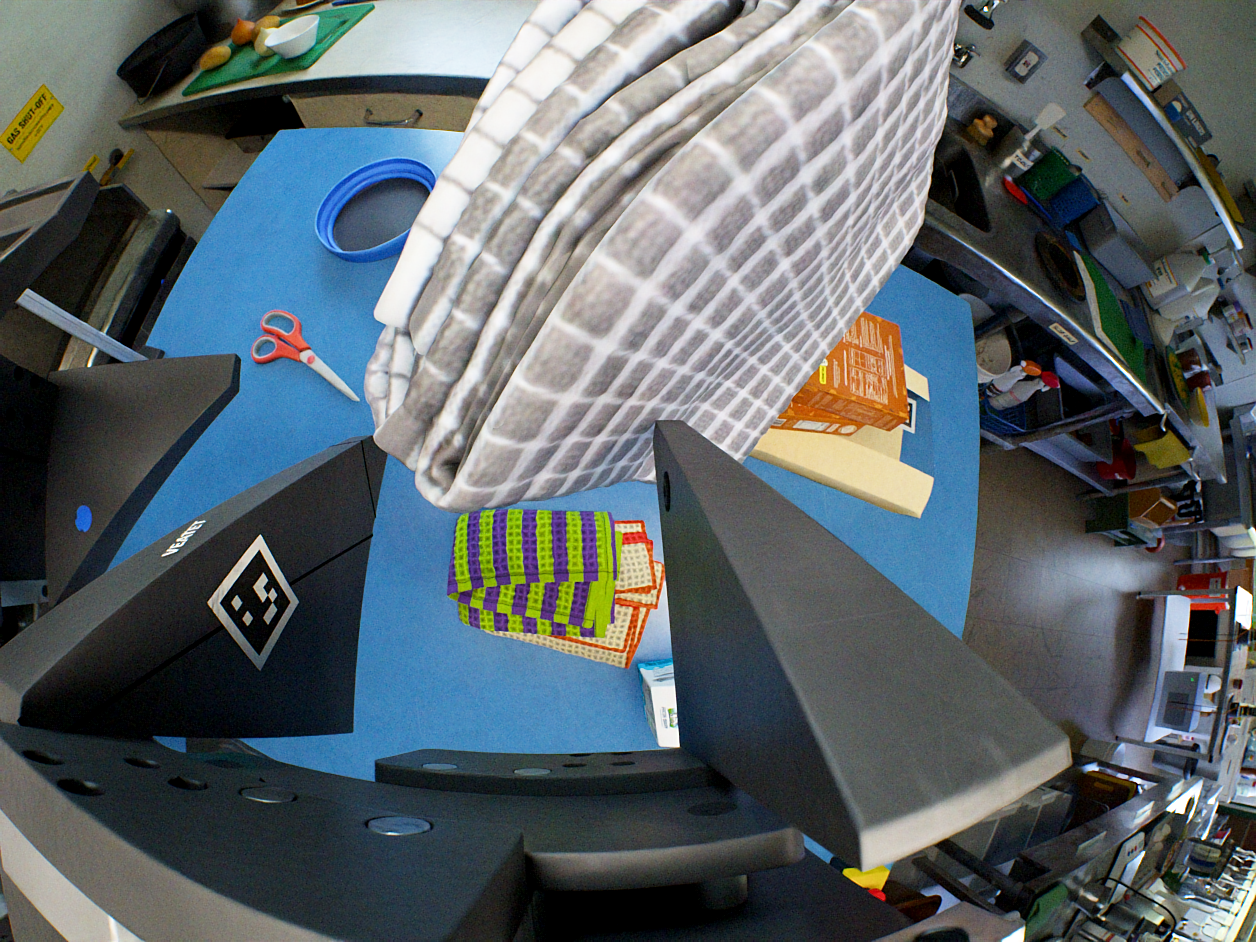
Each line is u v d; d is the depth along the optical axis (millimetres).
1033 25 427
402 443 82
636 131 54
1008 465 1626
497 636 428
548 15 55
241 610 52
